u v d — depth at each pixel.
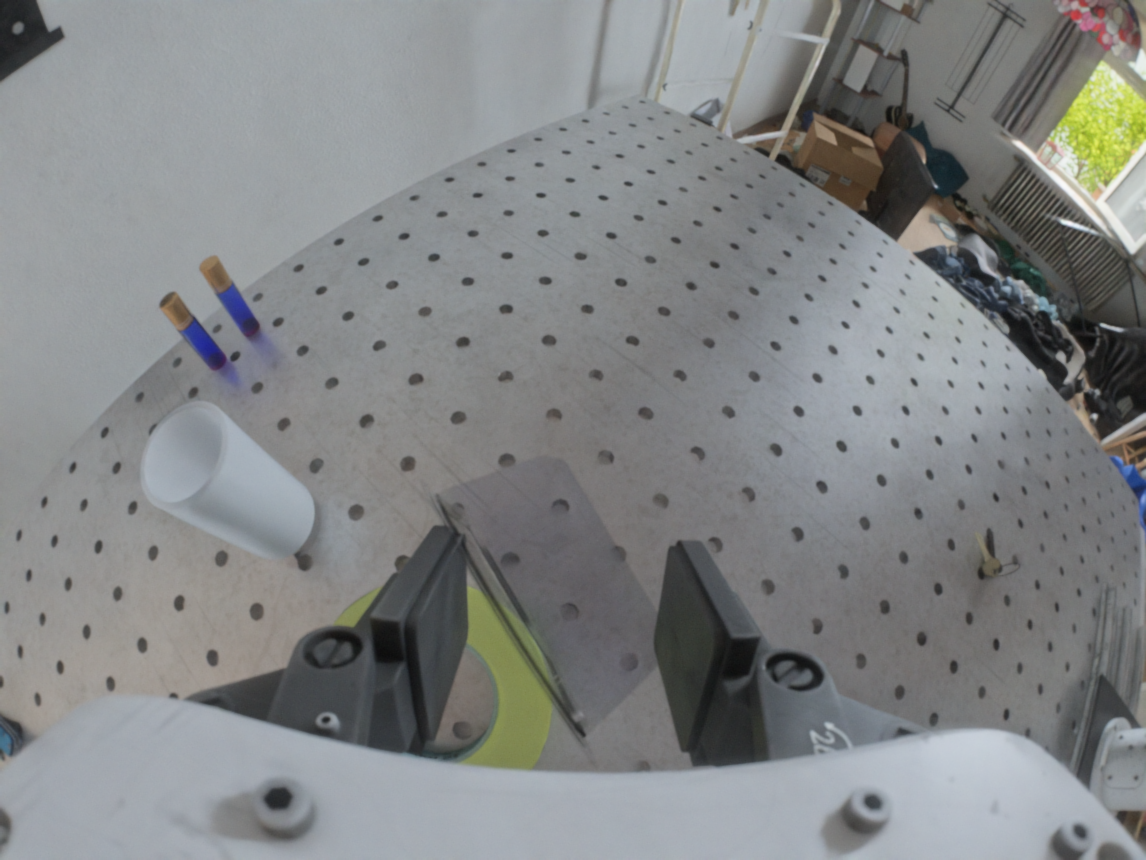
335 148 0.766
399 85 0.768
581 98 1.244
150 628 0.220
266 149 0.641
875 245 0.533
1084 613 0.310
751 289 0.444
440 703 0.075
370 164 0.869
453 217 0.436
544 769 0.230
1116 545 0.362
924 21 2.066
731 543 0.312
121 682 0.195
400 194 0.449
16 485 0.472
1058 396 0.472
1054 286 2.639
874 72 2.699
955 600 0.307
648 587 0.291
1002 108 2.063
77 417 0.573
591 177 0.499
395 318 0.366
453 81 0.864
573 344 0.375
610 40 1.116
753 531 0.318
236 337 0.339
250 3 0.405
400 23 0.649
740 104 2.164
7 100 0.178
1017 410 0.433
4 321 0.349
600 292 0.406
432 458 0.314
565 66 1.083
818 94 3.195
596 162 0.518
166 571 0.242
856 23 2.465
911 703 0.263
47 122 0.259
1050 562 0.336
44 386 0.475
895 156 1.893
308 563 0.277
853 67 2.422
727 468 0.339
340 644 0.058
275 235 0.792
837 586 0.304
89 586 0.218
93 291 0.496
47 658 0.179
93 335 0.537
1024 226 2.512
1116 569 0.343
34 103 0.221
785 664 0.060
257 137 0.607
